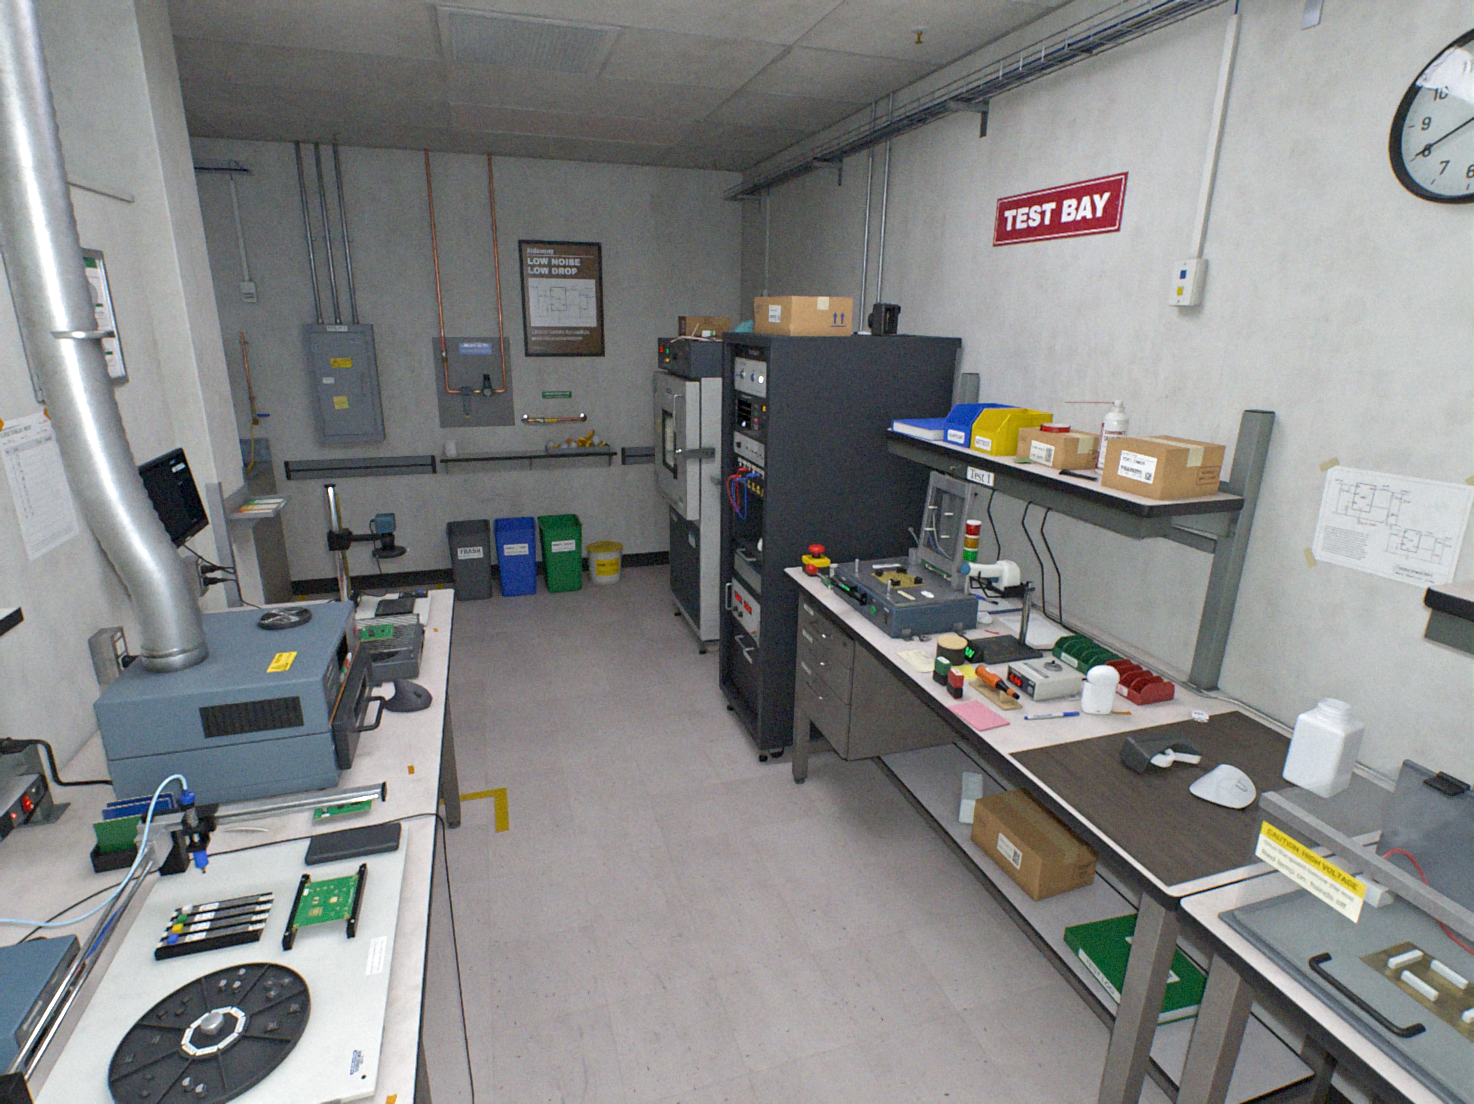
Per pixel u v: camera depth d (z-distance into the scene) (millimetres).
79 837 1385
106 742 1372
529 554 5059
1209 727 1812
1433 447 1508
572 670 4077
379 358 4853
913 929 2380
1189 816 1485
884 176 3393
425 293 4829
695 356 3748
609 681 3961
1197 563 2047
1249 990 1241
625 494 5585
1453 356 1464
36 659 1543
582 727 3519
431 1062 1934
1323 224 1673
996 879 2312
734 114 3707
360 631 2076
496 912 2426
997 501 2844
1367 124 1573
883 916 2431
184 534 2000
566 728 3508
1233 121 1852
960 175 2904
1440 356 1485
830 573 2870
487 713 3629
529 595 5144
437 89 3334
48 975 999
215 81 3221
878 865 2658
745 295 5332
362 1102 928
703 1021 2060
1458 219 1438
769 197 4753
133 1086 913
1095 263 2305
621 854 2696
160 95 2166
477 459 5011
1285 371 1780
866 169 3585
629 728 3516
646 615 4831
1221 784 1526
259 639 1617
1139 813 1493
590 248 5044
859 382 2853
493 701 3742
